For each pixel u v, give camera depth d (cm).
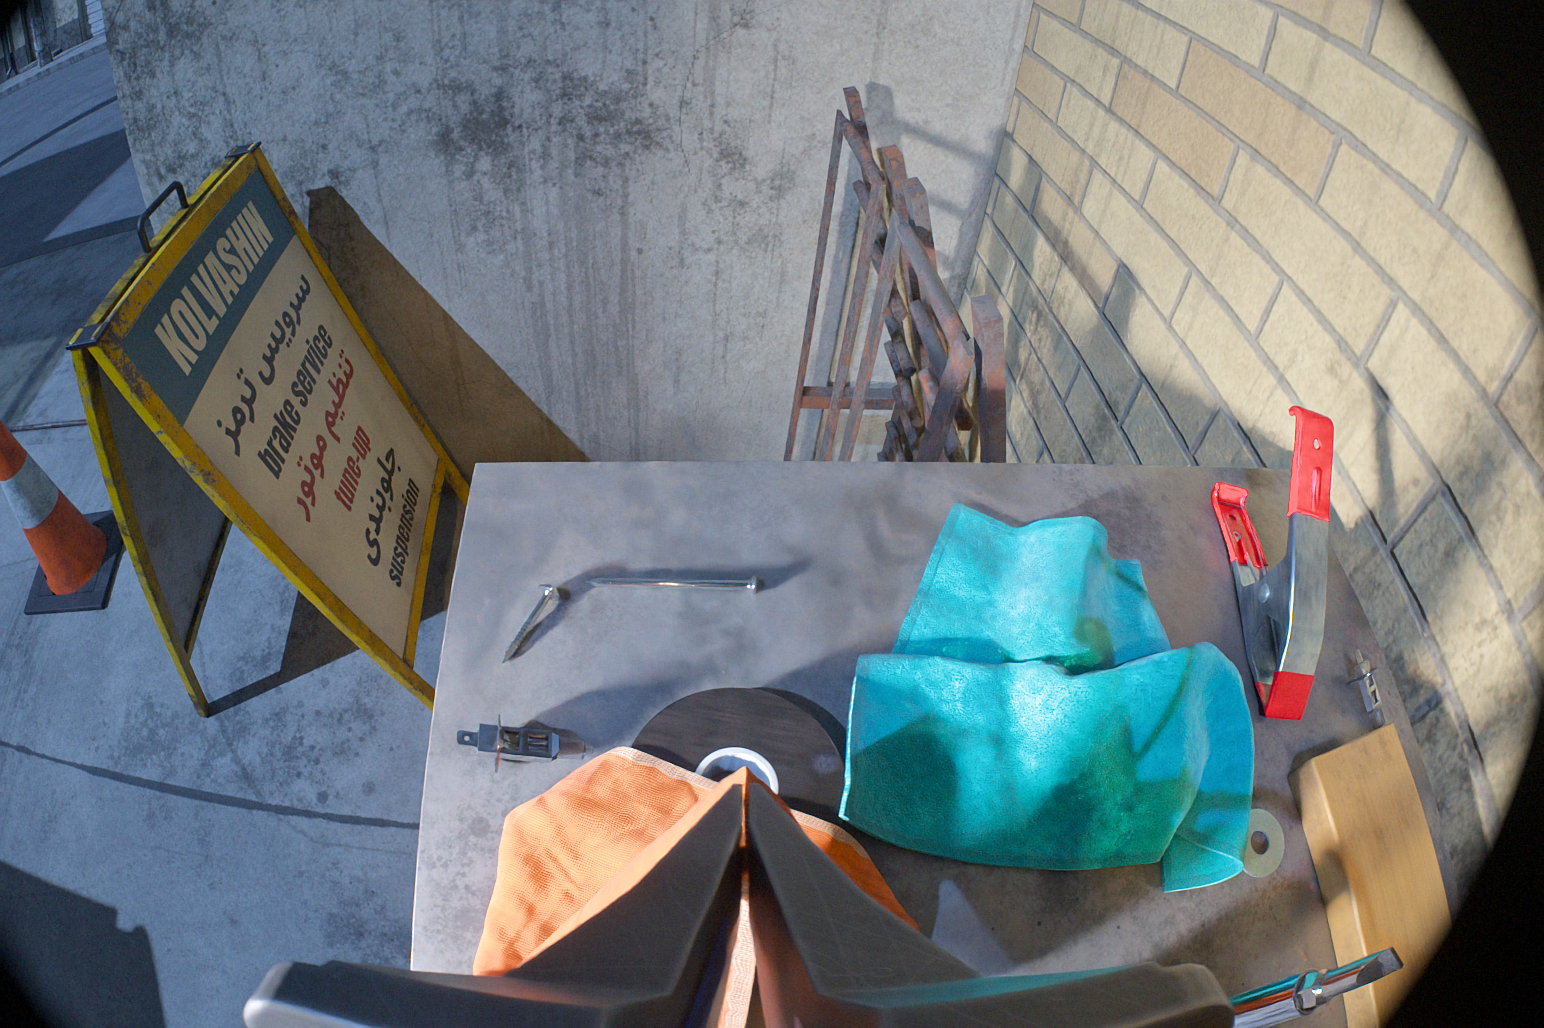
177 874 86.6
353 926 87.7
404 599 103.0
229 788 98.5
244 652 115.4
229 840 92.7
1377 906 20.4
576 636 32.4
